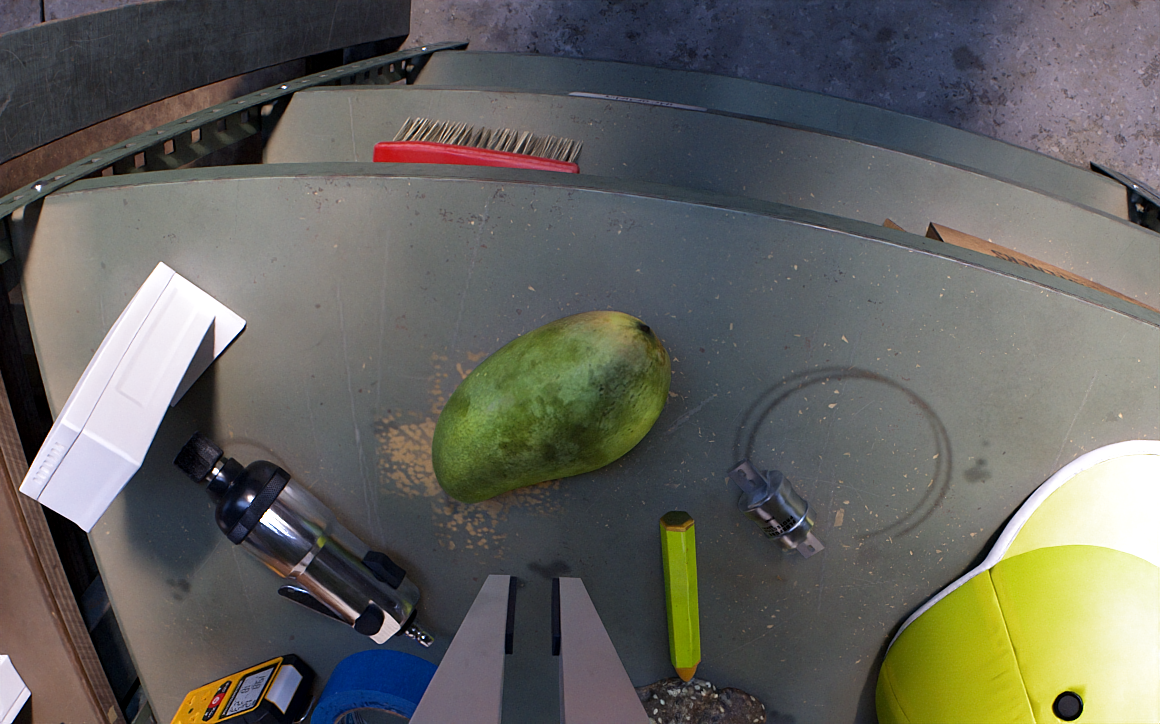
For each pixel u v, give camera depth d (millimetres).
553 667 562
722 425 423
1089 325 353
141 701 693
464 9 840
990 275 345
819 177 583
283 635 563
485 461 394
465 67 799
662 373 360
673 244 354
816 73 881
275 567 454
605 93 820
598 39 870
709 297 372
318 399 427
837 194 592
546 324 362
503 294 378
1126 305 359
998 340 368
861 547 469
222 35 511
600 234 353
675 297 374
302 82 579
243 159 801
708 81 801
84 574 625
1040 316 355
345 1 677
